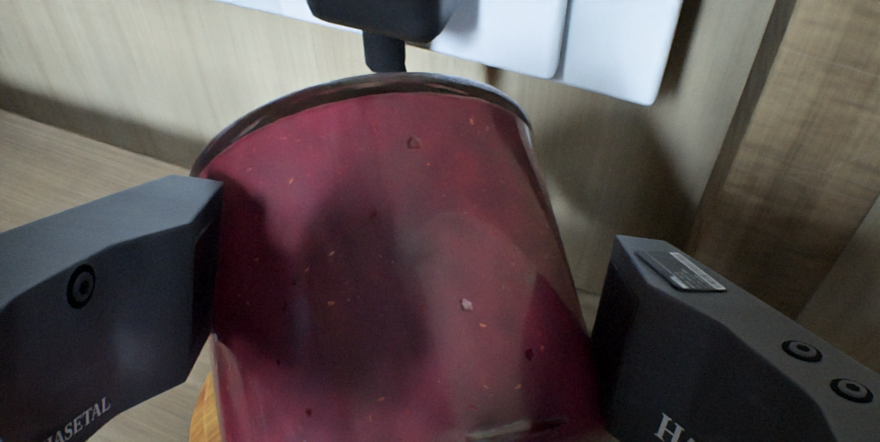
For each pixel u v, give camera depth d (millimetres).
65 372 87
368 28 183
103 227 97
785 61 185
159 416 254
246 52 319
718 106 253
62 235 92
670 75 250
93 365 93
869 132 190
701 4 226
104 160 324
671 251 123
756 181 219
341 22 185
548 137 294
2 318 73
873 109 185
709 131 262
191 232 105
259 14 298
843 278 292
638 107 266
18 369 78
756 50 230
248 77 331
